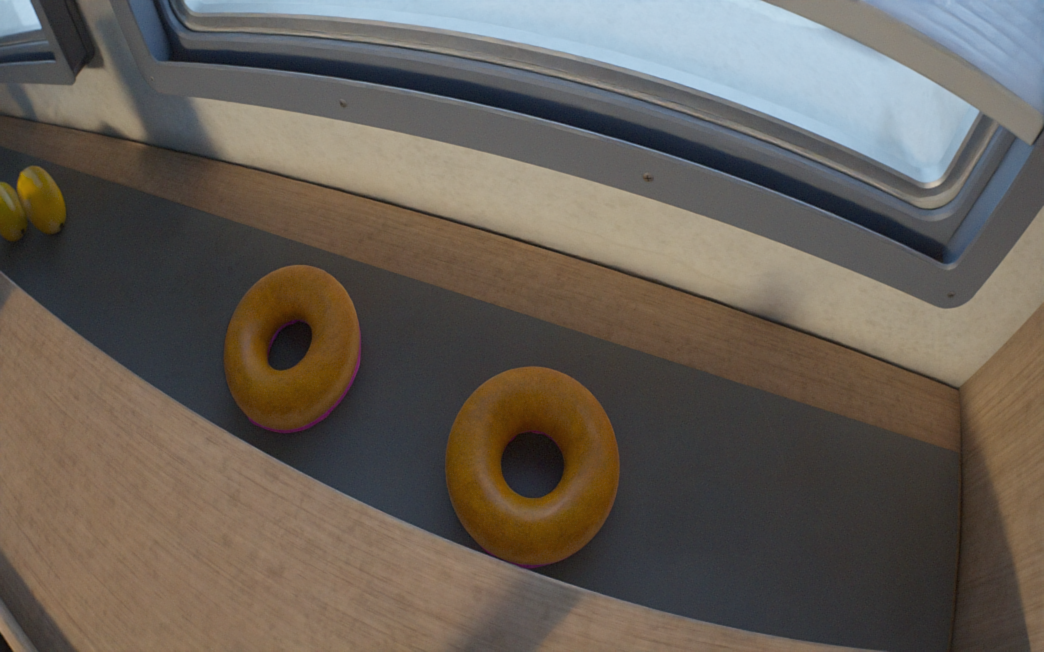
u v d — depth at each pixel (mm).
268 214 438
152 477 243
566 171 306
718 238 357
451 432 328
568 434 325
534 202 391
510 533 296
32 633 190
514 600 226
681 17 331
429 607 224
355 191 448
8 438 243
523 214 405
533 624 222
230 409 360
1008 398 292
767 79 306
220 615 216
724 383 371
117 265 417
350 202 442
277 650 211
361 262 414
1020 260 252
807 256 337
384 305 397
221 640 210
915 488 331
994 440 300
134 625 207
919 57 180
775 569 314
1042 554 209
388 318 393
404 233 427
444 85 320
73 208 452
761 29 330
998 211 204
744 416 361
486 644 218
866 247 265
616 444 328
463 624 221
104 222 441
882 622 291
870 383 371
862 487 334
